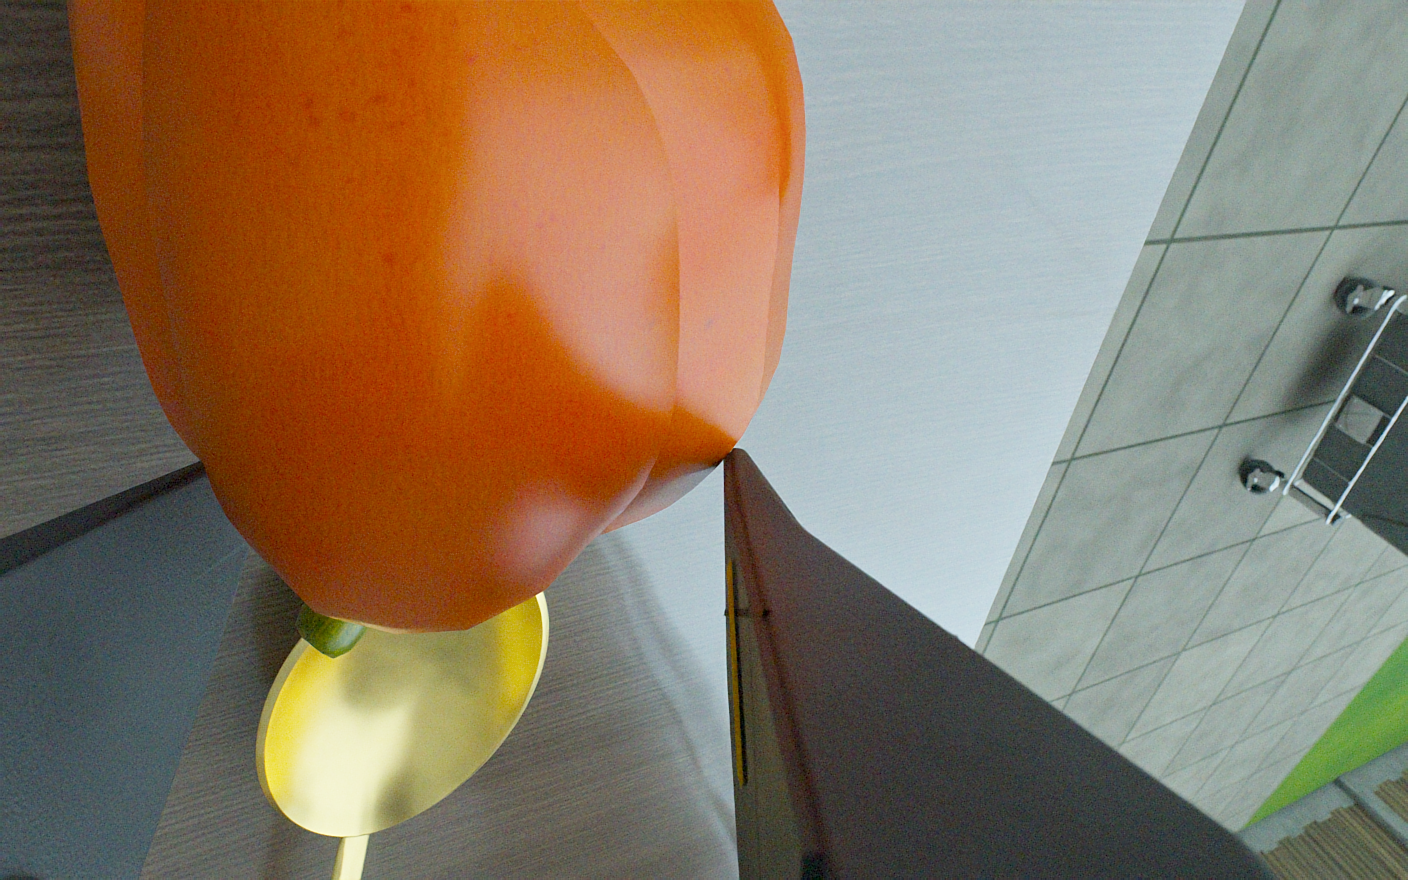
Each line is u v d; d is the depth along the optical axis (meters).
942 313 0.200
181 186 0.066
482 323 0.068
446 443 0.072
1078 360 0.235
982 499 0.253
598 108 0.067
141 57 0.069
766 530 0.081
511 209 0.065
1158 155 0.202
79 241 0.117
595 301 0.072
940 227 0.185
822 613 0.064
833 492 0.221
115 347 0.127
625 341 0.078
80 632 0.082
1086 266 0.213
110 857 0.086
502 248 0.066
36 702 0.077
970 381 0.219
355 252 0.063
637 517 0.106
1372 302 1.677
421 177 0.062
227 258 0.065
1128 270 0.222
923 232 0.183
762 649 0.060
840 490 0.222
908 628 0.062
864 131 0.162
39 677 0.078
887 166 0.169
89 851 0.083
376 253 0.063
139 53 0.069
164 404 0.091
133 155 0.072
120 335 0.126
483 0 0.061
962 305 0.202
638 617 0.215
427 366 0.068
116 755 0.087
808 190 0.165
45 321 0.121
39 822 0.078
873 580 0.070
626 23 0.068
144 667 0.091
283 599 0.165
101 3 0.068
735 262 0.084
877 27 0.151
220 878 0.203
